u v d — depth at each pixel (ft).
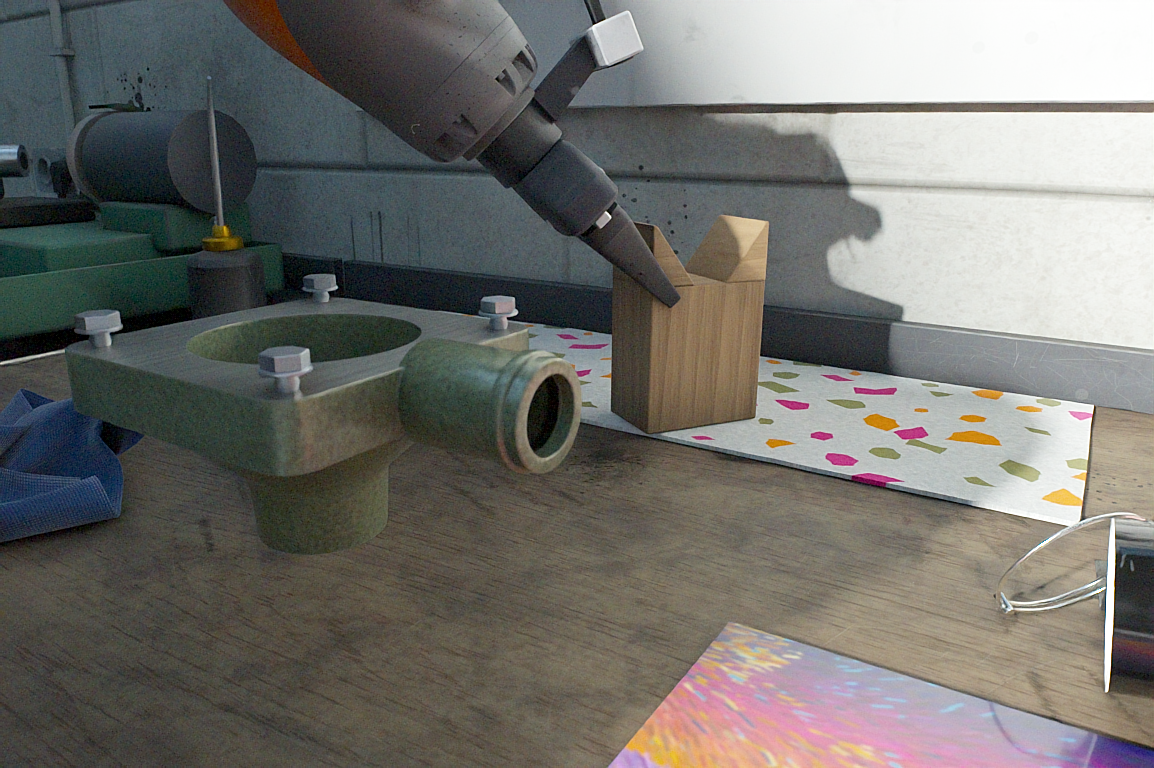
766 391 2.289
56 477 1.495
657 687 1.058
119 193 3.422
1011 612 1.190
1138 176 2.103
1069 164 2.179
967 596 1.274
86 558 1.367
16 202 3.667
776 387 2.324
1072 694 1.042
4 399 2.206
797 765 0.909
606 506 1.588
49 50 4.477
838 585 1.307
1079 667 1.097
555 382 0.918
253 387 0.839
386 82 1.587
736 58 2.520
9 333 2.682
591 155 2.939
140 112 3.408
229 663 1.096
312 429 0.819
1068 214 2.207
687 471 1.760
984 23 2.150
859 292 2.553
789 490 1.667
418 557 1.386
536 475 1.733
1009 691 1.049
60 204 3.697
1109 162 2.130
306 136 3.676
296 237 3.862
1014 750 0.930
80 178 3.492
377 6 1.478
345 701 1.025
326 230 3.744
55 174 4.432
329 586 1.292
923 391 2.300
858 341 2.522
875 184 2.466
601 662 1.109
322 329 1.206
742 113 2.617
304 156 3.712
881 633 1.177
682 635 1.172
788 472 1.758
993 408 2.157
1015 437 1.937
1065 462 1.786
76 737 0.952
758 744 0.942
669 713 0.993
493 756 0.935
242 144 3.382
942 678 1.076
